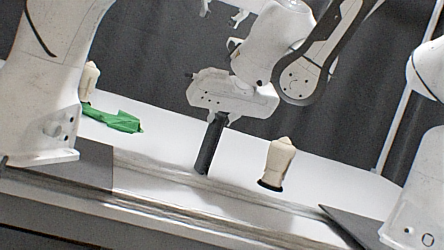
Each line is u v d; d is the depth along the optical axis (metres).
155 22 2.026
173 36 2.057
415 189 1.001
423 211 0.970
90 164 0.858
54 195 0.757
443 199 0.968
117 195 0.787
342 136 2.253
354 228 1.025
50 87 0.802
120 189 0.800
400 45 2.239
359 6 0.879
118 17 1.997
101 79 2.018
